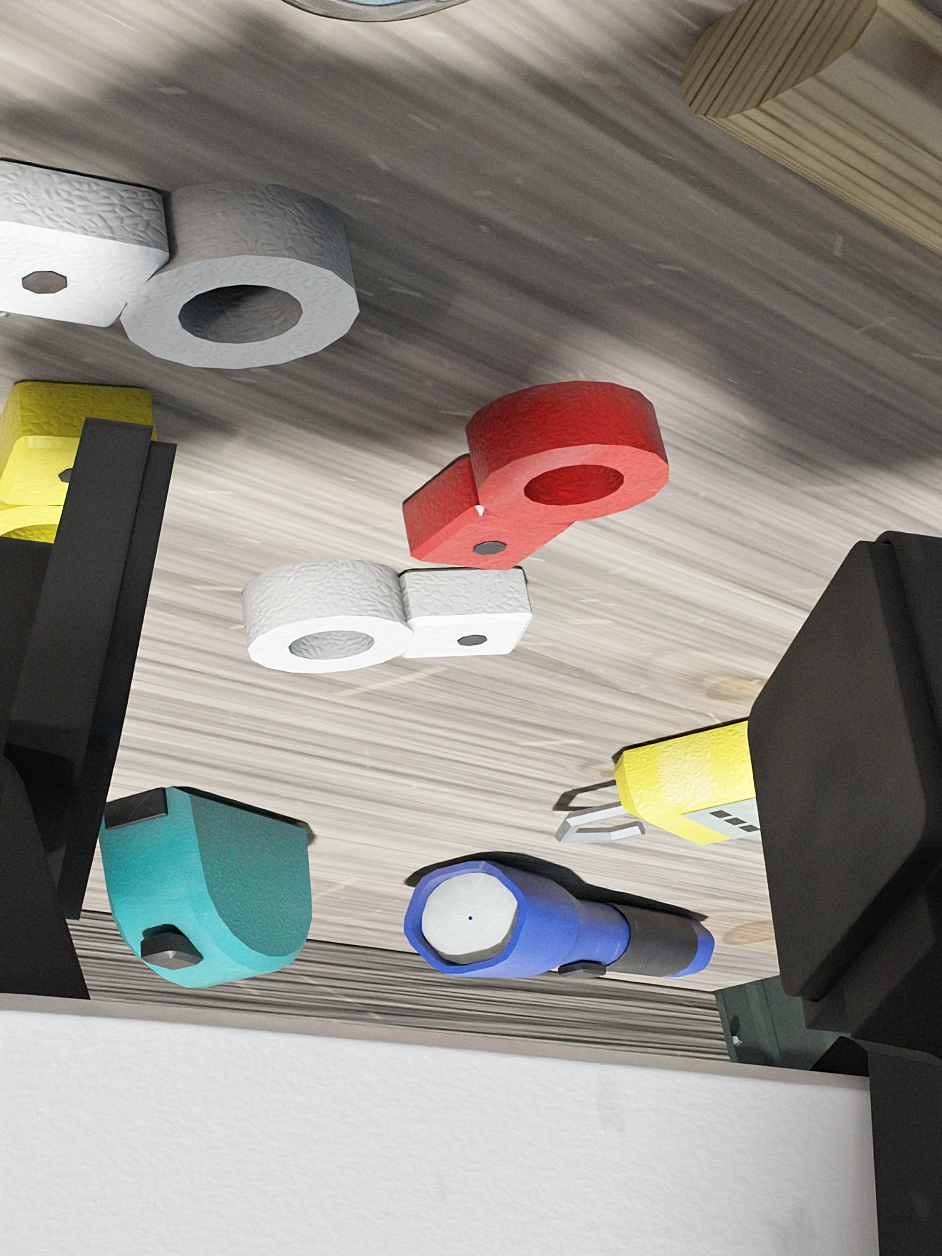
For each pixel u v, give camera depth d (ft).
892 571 0.546
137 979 2.755
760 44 1.091
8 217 1.142
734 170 1.261
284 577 1.746
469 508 1.561
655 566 1.840
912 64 1.069
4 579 0.507
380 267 1.321
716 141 1.229
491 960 2.625
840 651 0.557
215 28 1.083
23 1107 0.327
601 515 1.585
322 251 1.217
